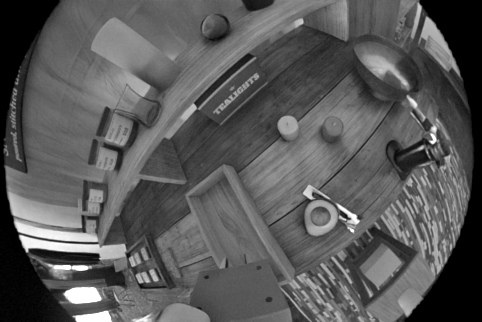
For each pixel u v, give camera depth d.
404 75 0.152
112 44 0.124
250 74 0.333
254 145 0.362
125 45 0.143
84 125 0.318
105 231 0.353
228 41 0.214
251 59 0.297
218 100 0.349
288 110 0.341
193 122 0.493
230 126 0.411
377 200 0.194
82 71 0.195
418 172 0.466
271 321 0.054
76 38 0.110
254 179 0.340
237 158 0.375
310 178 0.281
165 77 0.241
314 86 0.321
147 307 1.359
